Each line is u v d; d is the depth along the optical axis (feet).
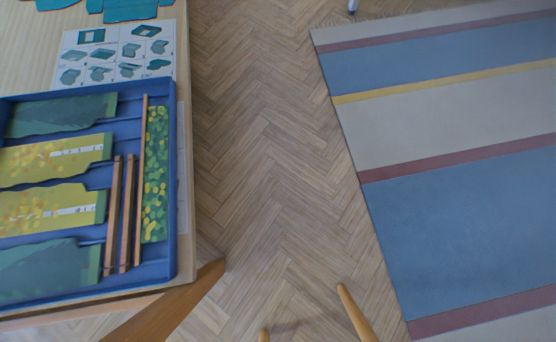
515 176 1.999
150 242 1.206
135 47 1.681
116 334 0.691
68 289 1.129
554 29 2.598
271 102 2.281
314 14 2.702
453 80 2.352
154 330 0.773
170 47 1.681
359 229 1.864
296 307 1.674
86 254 1.152
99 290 1.115
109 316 1.652
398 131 2.148
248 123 2.198
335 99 2.269
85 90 1.478
